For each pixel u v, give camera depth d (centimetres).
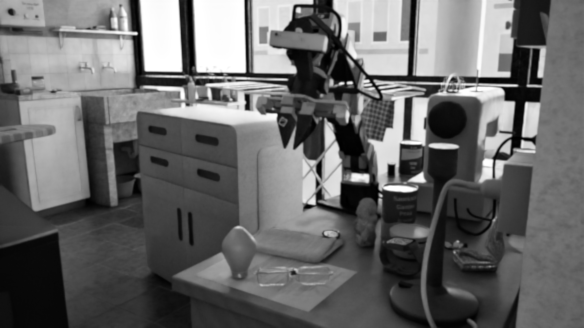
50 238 126.5
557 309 38.4
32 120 334.9
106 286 248.9
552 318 38.7
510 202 54.1
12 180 349.7
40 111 338.8
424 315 69.9
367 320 71.2
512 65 281.5
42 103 339.4
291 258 92.3
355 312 73.4
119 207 381.5
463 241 101.8
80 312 223.4
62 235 320.8
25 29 368.5
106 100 362.2
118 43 437.0
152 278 257.8
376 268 88.8
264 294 79.0
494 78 288.1
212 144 205.9
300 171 221.2
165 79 435.3
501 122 138.7
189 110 246.6
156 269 259.0
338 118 83.3
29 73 374.1
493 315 72.5
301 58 80.6
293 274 82.0
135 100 384.1
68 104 355.6
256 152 201.0
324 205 125.1
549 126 36.3
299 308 74.6
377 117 296.6
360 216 98.0
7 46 358.4
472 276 85.5
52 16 384.7
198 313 85.0
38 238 123.9
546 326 39.1
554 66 35.4
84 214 364.5
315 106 84.5
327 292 79.7
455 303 72.0
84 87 414.2
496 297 77.9
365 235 97.1
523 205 53.4
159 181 241.6
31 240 122.5
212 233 215.5
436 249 72.5
